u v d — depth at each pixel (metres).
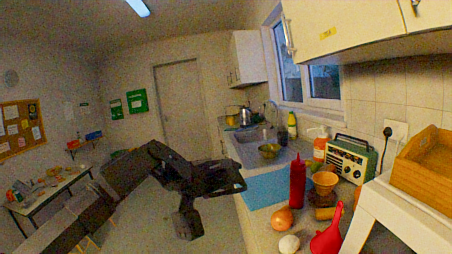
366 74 0.510
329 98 0.945
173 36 2.665
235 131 1.735
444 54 0.150
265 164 0.871
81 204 0.109
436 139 0.167
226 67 2.799
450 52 0.124
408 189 0.119
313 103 1.093
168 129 3.229
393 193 0.137
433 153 0.148
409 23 0.128
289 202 0.506
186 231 0.203
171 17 1.929
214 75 2.972
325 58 0.464
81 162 2.007
